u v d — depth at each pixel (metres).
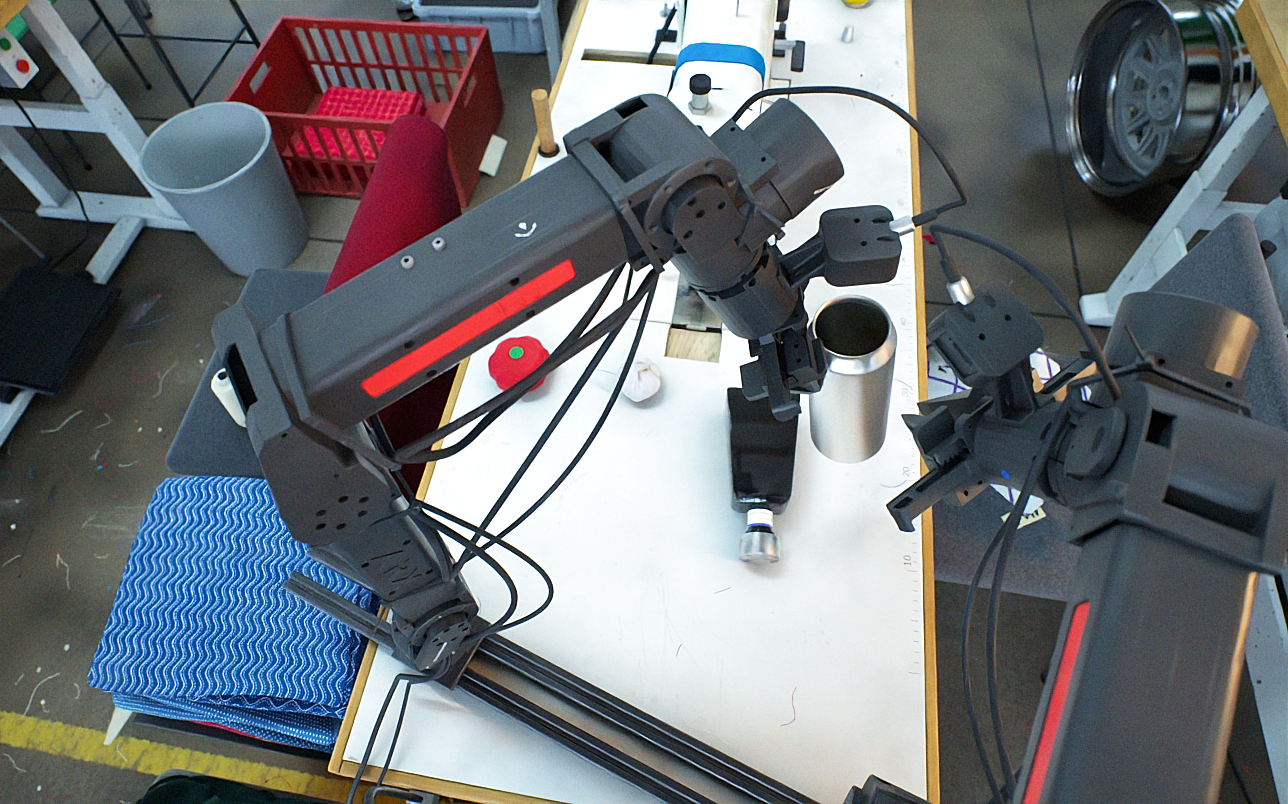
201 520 0.950
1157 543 0.306
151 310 1.987
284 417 0.363
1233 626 0.291
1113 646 0.293
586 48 1.280
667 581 0.807
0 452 1.782
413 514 0.483
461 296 0.389
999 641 1.478
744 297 0.511
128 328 1.959
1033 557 1.102
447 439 0.904
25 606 1.586
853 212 0.515
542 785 0.710
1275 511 0.300
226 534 0.939
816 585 0.798
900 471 0.861
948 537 1.123
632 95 1.211
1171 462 0.312
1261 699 1.164
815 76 1.219
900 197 1.077
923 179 2.123
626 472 0.874
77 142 2.349
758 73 0.838
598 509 0.852
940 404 0.558
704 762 0.697
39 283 1.903
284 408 0.365
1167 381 0.372
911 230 0.501
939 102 2.286
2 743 1.447
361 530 0.458
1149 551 0.305
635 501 0.855
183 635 0.880
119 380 1.876
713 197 0.415
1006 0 2.540
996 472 0.468
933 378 1.214
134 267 2.068
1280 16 1.261
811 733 0.725
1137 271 1.691
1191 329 0.379
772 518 0.838
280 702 0.860
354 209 2.146
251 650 0.869
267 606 0.890
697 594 0.798
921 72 2.361
